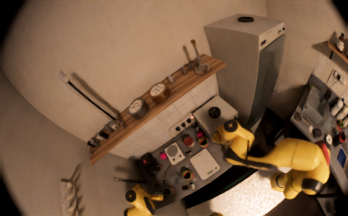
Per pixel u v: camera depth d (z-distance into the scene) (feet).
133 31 1.351
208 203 2.321
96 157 1.682
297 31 1.466
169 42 1.726
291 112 3.576
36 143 0.748
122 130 1.785
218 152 2.713
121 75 1.699
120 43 1.374
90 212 0.938
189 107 2.999
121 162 2.819
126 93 1.946
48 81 0.974
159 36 1.585
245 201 1.937
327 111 1.291
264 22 1.132
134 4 1.072
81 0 0.620
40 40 0.535
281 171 1.875
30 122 0.745
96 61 1.341
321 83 1.449
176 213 2.901
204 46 2.067
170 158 2.990
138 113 1.650
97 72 1.450
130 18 1.197
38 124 0.932
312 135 1.449
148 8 1.202
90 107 1.709
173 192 2.468
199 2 1.396
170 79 1.893
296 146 0.690
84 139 1.997
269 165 0.888
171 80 1.915
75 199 0.864
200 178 2.495
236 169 4.326
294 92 2.960
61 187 0.780
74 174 1.232
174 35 1.678
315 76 1.629
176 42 1.779
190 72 1.930
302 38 1.446
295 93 2.925
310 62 1.620
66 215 0.495
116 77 1.674
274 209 2.252
